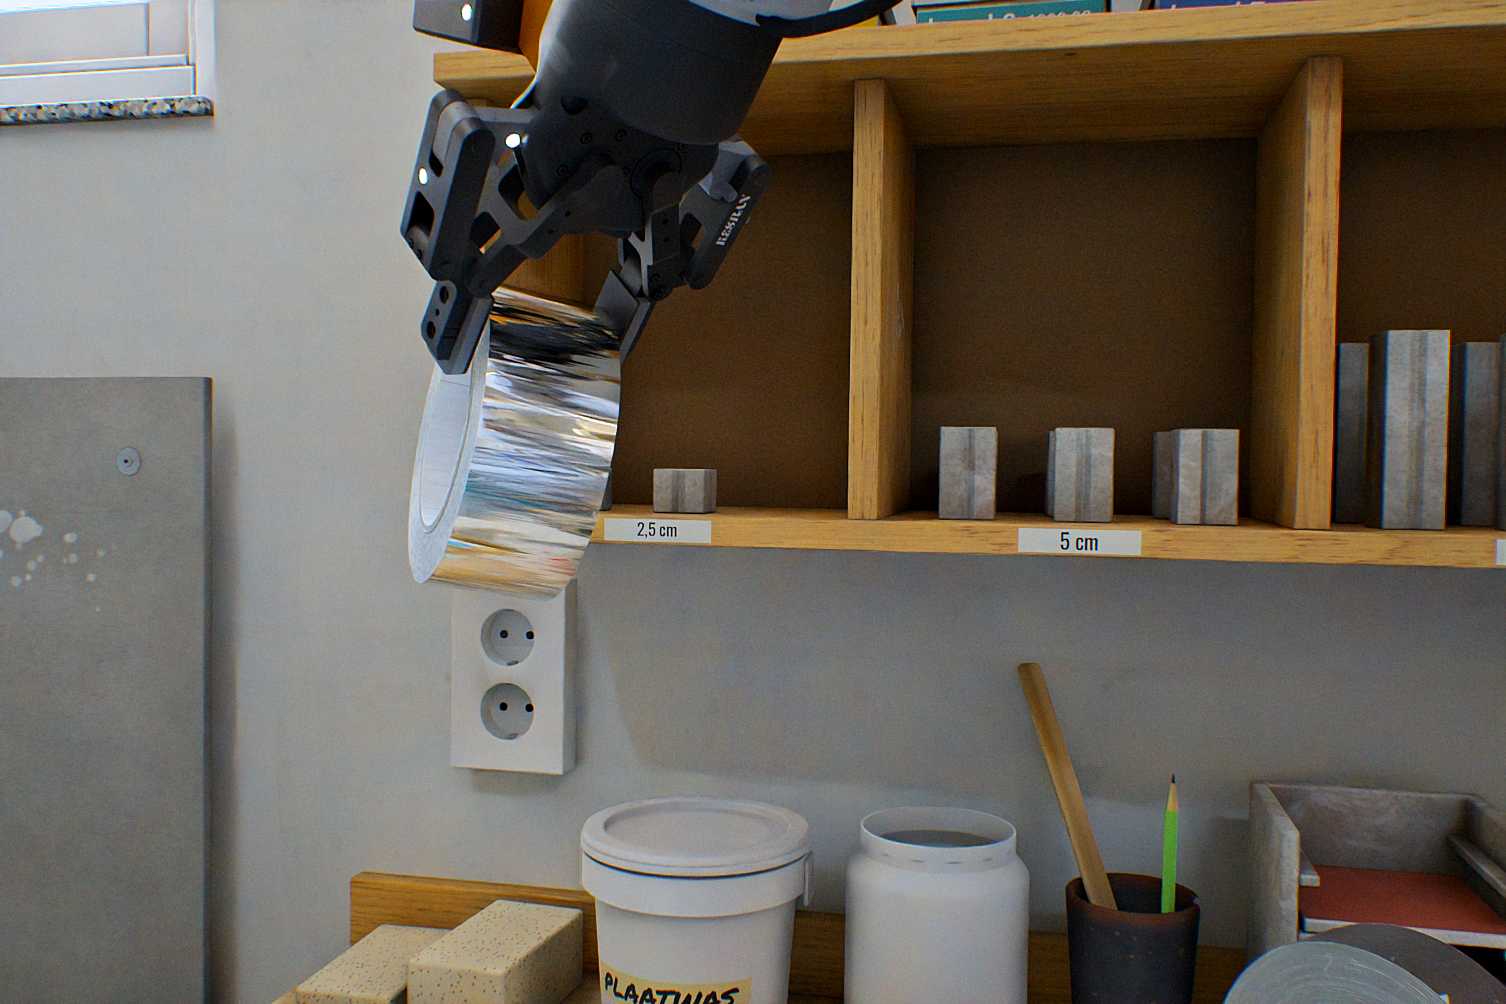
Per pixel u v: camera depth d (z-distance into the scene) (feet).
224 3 3.110
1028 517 2.473
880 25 2.315
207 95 3.328
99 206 3.198
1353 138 2.565
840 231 2.788
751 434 2.841
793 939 2.810
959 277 2.737
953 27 2.100
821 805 2.850
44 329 3.241
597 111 1.448
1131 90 2.292
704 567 2.892
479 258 1.521
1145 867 2.706
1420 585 2.579
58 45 3.532
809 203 2.801
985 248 2.723
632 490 2.903
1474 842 2.397
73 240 3.216
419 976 2.544
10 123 3.223
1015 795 2.759
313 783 3.114
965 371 2.739
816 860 2.855
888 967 2.370
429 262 1.468
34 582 3.144
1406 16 1.956
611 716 2.948
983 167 2.720
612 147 1.500
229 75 3.112
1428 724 2.582
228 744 3.160
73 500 3.114
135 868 3.104
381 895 3.018
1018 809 2.759
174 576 3.061
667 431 2.882
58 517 3.124
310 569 3.101
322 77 3.060
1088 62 2.136
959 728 2.781
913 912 2.345
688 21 1.343
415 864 3.062
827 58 2.146
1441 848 2.462
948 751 2.787
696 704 2.905
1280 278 2.301
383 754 3.072
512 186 1.562
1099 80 2.235
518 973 2.552
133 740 3.096
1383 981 1.833
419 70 3.007
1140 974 2.364
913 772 2.804
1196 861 2.684
